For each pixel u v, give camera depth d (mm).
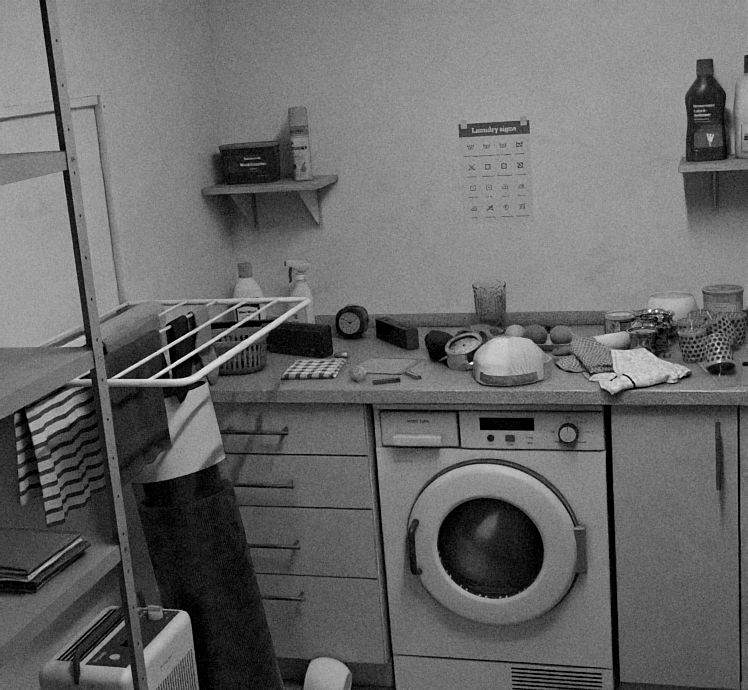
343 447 3257
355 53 3671
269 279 3930
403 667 3398
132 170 3284
